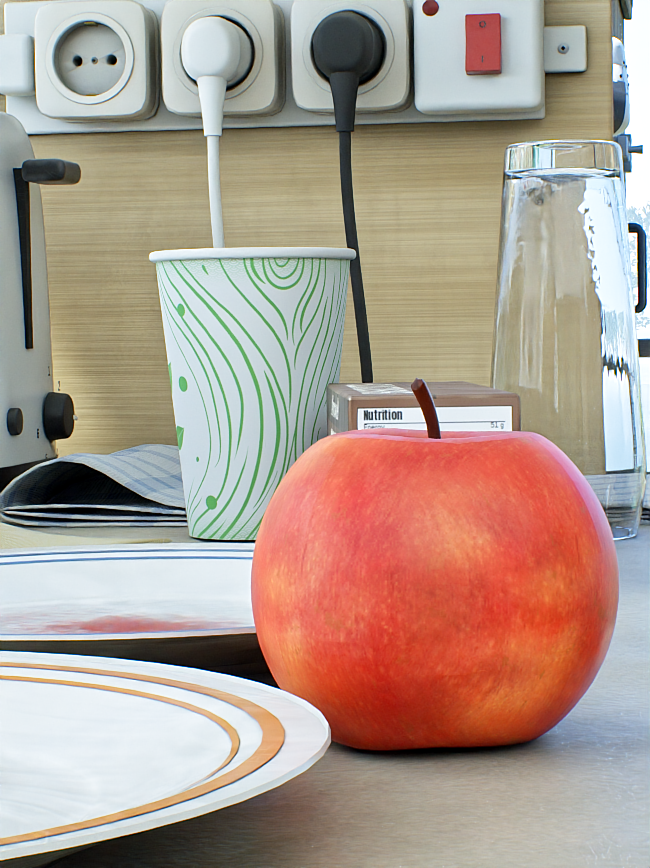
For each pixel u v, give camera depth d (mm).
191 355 845
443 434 453
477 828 362
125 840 357
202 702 397
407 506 407
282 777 322
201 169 1218
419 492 409
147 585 642
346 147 1151
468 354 1199
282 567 414
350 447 418
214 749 365
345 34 1140
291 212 1211
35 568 647
